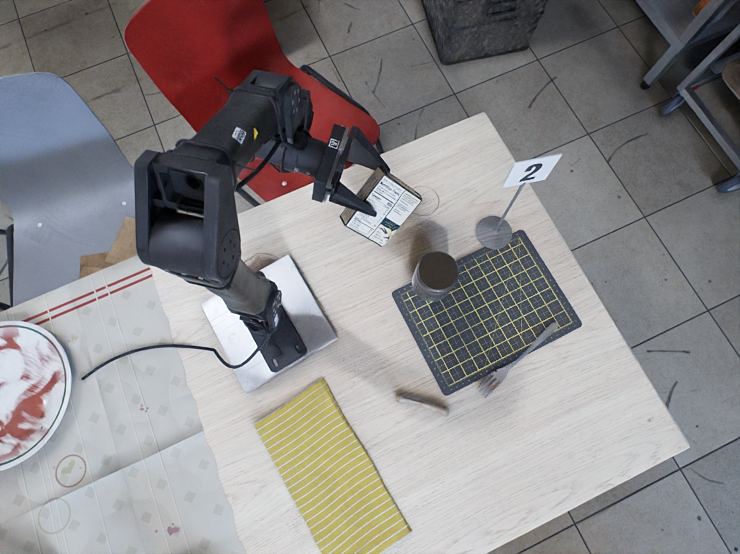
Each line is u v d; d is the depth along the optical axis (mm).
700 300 1579
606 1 1933
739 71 1527
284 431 785
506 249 867
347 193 641
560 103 1803
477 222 886
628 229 1654
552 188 1704
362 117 1270
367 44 1900
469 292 846
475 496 755
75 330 845
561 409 789
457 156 926
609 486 754
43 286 1167
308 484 761
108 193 1233
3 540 752
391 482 763
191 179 450
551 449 772
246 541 744
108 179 1220
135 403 807
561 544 1384
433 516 748
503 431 781
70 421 801
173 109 1835
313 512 749
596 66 1846
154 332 841
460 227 884
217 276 446
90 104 1850
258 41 1234
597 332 824
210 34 1126
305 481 763
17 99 977
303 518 749
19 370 819
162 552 742
